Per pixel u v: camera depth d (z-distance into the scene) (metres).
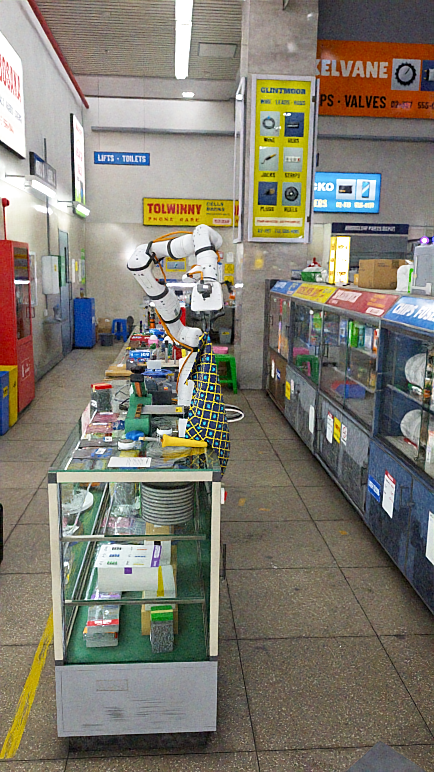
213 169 12.497
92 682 1.887
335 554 3.325
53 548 1.793
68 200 10.594
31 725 2.056
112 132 12.226
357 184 12.694
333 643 2.534
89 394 7.325
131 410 2.232
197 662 1.898
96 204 12.471
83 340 11.231
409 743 2.005
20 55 7.228
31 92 7.796
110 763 1.905
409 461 2.991
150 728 1.933
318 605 2.818
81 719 1.909
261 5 6.939
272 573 3.106
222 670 2.353
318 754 1.954
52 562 1.801
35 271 7.851
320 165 12.627
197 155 12.422
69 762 1.906
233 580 3.030
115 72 10.779
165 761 1.916
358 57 12.207
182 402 2.547
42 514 3.790
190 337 2.476
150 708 1.918
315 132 7.256
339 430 4.244
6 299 5.907
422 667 2.391
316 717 2.115
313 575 3.093
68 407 6.641
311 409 4.922
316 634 2.595
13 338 5.984
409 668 2.383
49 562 3.182
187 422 2.017
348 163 12.658
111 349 11.275
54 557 1.799
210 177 12.523
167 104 12.196
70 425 5.899
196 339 2.490
